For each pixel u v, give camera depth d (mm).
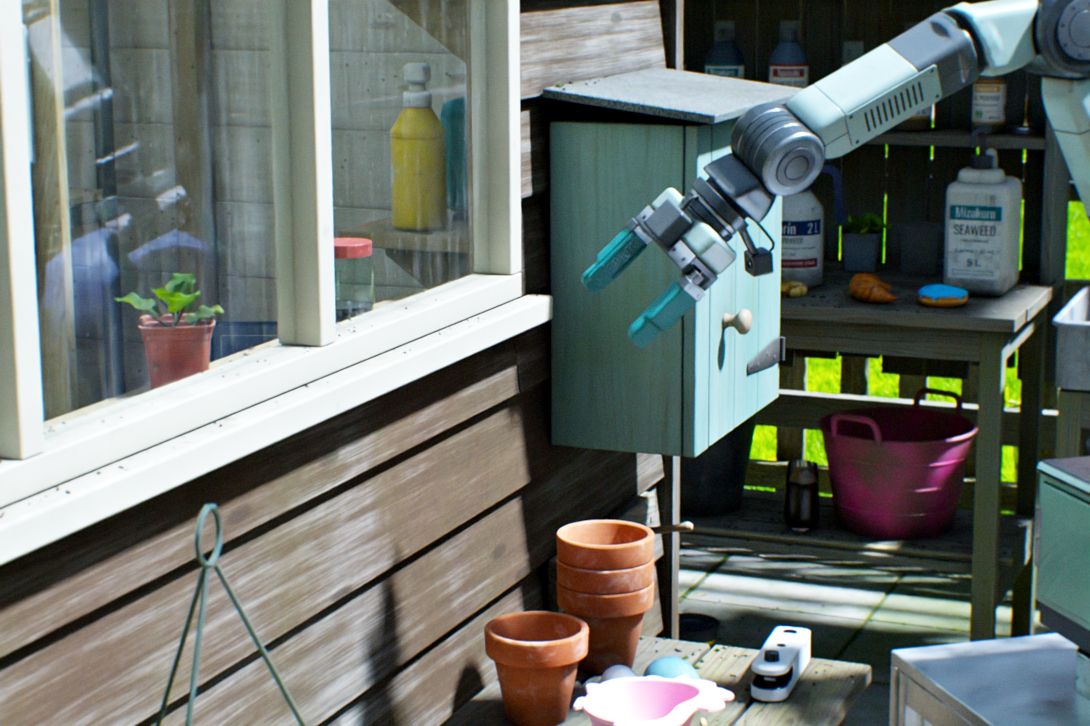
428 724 2346
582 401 2588
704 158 2494
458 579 2401
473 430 2424
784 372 5481
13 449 1608
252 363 1968
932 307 4244
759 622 4993
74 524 1627
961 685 2335
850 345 4290
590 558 2340
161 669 1824
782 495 4874
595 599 2347
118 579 1748
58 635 1692
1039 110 4629
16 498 1603
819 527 4610
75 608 1692
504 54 2413
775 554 5565
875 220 4747
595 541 2433
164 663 1828
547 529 2642
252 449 1873
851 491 4524
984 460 4228
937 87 2112
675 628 3096
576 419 2595
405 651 2274
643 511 2913
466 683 2440
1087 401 4127
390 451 2204
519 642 2191
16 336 1589
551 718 2228
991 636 4291
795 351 4946
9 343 1591
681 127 2474
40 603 1651
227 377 1907
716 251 2085
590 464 2782
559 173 2544
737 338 2670
